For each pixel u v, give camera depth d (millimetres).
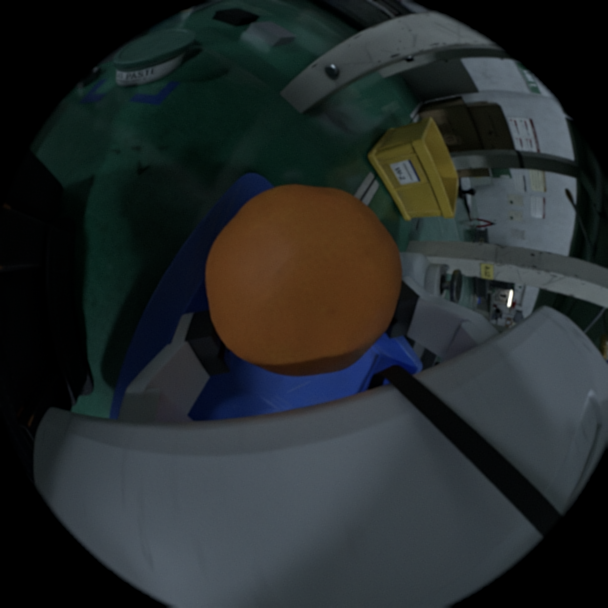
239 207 80
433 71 186
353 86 183
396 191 250
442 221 423
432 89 261
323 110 168
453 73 153
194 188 121
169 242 121
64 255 57
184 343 52
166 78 57
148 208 104
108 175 73
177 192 114
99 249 86
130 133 69
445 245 261
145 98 58
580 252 168
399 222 289
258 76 109
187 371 54
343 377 253
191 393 55
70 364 62
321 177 188
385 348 244
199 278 77
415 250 299
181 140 101
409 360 234
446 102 252
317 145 176
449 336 59
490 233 2588
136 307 113
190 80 74
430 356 408
